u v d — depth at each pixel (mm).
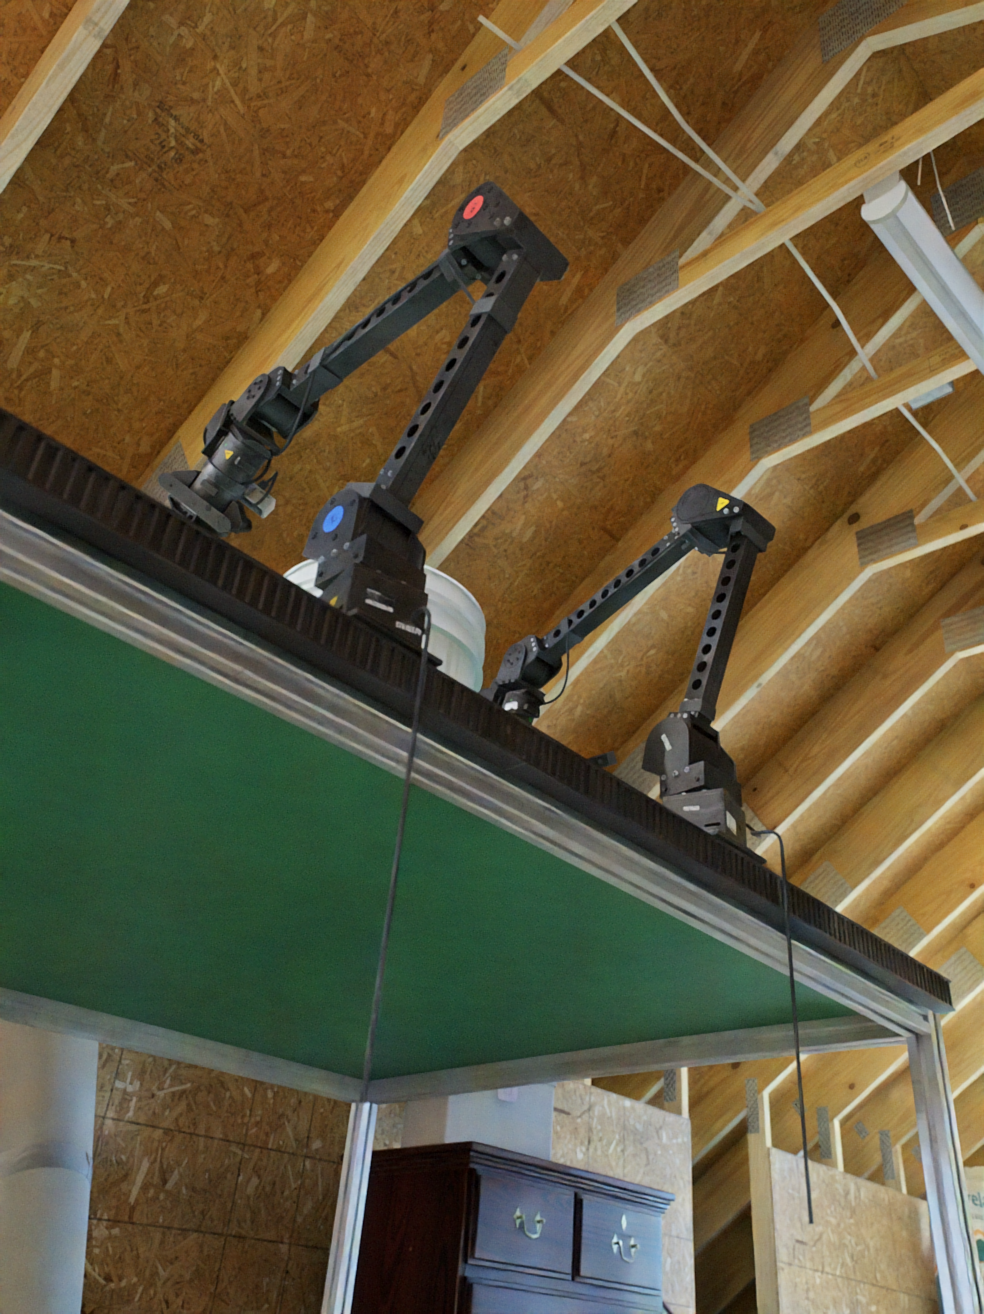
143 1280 2687
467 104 2324
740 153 2687
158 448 2682
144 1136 2785
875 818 4431
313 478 2865
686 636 3643
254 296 2579
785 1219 4716
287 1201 3020
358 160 2509
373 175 2526
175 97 2323
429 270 1288
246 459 1465
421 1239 2757
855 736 3929
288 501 2874
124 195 2380
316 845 1298
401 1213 2835
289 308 2523
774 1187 4730
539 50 2194
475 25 2456
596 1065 2008
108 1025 2015
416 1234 2774
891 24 2507
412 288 1343
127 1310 2644
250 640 904
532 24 2276
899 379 2861
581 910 1429
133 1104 2788
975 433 3399
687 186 2782
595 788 1140
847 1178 5186
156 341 2554
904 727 4314
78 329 2483
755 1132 4860
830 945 1437
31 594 815
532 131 2614
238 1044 2166
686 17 2611
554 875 1333
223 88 2345
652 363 3053
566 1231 2912
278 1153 3042
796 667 3915
